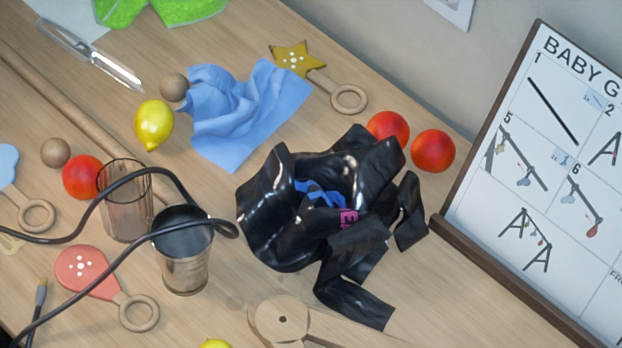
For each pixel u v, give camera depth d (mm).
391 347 1395
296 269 1468
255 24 1704
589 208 1390
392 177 1516
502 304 1474
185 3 1681
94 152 1568
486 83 1541
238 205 1494
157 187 1519
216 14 1710
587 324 1444
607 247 1391
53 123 1591
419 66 1623
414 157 1557
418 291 1479
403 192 1484
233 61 1664
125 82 1626
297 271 1486
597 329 1437
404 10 1570
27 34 1674
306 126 1609
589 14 1326
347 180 1513
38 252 1480
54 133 1582
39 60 1649
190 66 1656
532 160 1417
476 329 1454
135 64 1653
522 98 1397
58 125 1589
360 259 1460
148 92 1627
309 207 1437
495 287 1487
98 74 1640
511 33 1444
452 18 1499
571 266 1432
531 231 1451
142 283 1465
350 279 1477
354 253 1440
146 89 1630
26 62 1621
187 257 1367
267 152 1582
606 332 1431
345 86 1637
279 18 1712
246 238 1476
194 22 1697
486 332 1452
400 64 1652
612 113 1330
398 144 1519
